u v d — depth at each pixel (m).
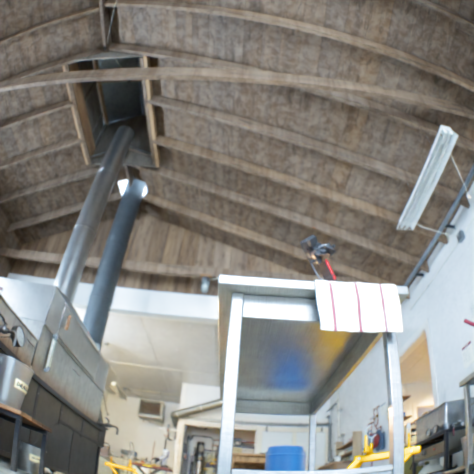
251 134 4.390
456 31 2.513
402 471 0.972
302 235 5.263
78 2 3.528
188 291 5.598
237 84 3.965
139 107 5.918
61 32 3.740
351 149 3.966
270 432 8.100
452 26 2.498
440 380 3.785
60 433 2.634
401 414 1.101
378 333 1.390
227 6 3.308
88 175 5.372
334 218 4.789
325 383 2.115
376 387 5.816
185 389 8.720
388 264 4.948
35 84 2.988
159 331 6.609
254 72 3.017
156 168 5.412
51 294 2.683
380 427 5.194
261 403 2.430
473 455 2.085
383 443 4.985
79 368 3.210
